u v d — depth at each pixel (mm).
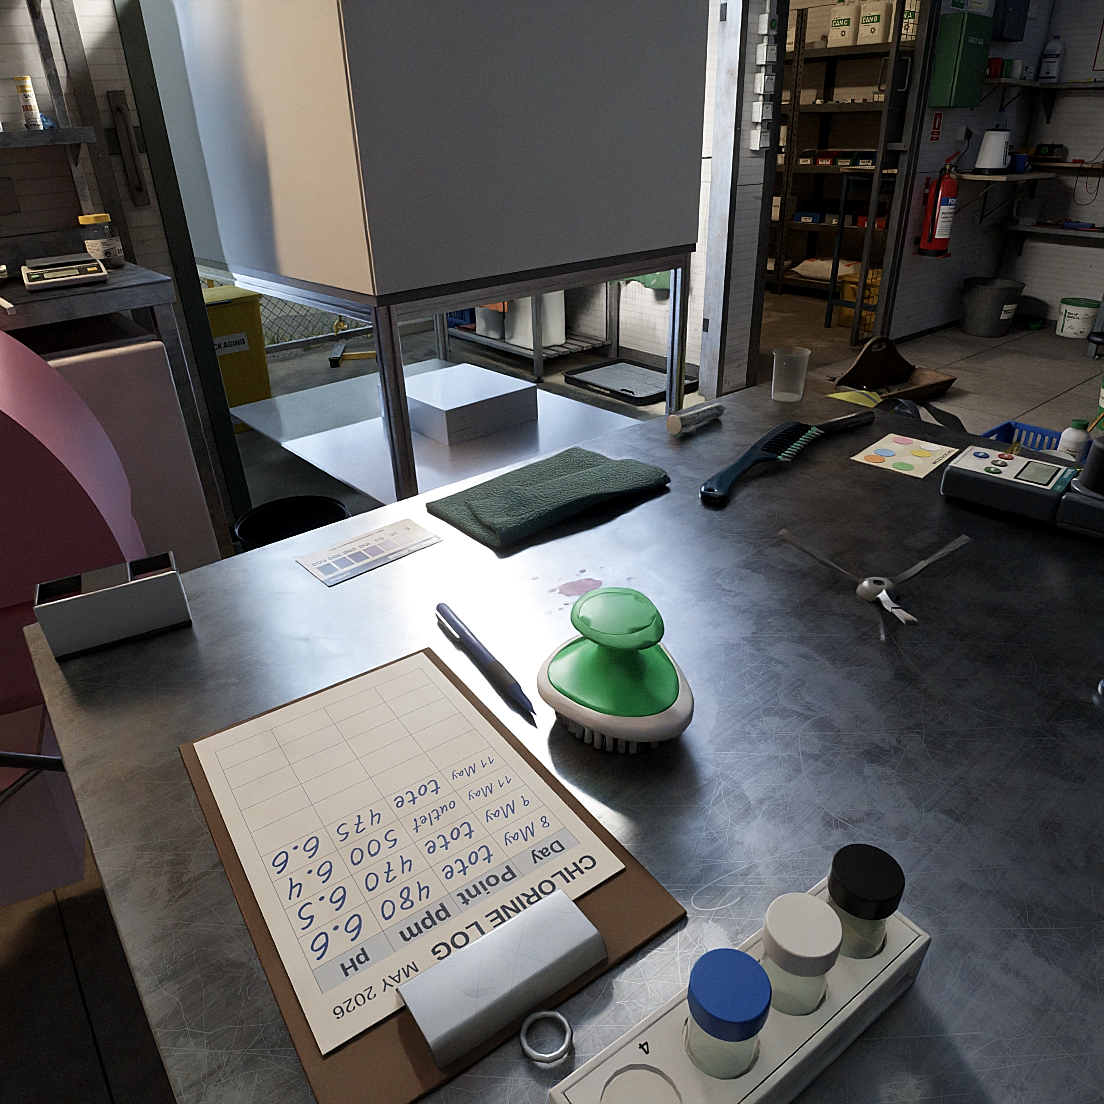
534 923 317
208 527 1581
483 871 350
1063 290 4549
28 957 1162
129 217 1865
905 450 793
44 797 983
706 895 340
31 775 951
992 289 4264
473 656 504
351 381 3129
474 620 542
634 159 1949
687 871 352
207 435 2192
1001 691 454
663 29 1859
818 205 5529
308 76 1509
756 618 532
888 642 502
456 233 1685
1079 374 3741
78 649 512
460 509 690
